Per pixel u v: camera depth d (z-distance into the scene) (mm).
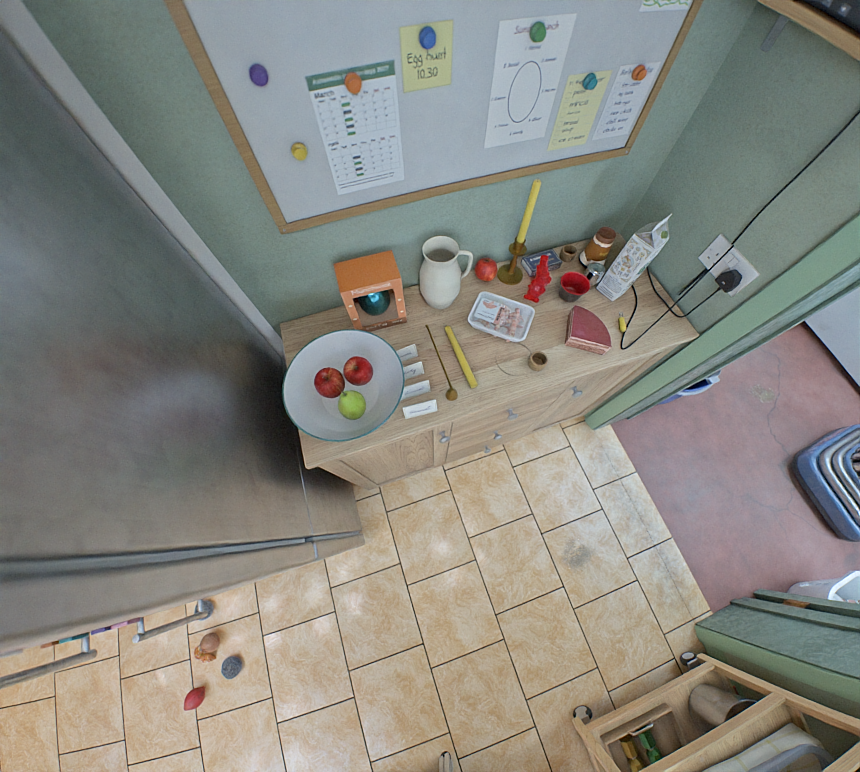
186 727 1189
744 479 1553
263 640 1322
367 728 1196
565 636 1313
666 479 1565
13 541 225
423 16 459
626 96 668
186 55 417
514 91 596
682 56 627
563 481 1573
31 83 348
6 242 284
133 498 353
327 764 1147
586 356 896
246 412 707
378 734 1187
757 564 1396
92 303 375
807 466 1463
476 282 1006
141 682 1249
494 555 1447
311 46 450
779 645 970
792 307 697
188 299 606
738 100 662
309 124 540
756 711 831
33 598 225
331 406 835
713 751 810
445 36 489
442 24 474
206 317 656
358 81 496
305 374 833
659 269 1014
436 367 889
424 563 1439
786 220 656
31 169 329
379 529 1499
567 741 1165
